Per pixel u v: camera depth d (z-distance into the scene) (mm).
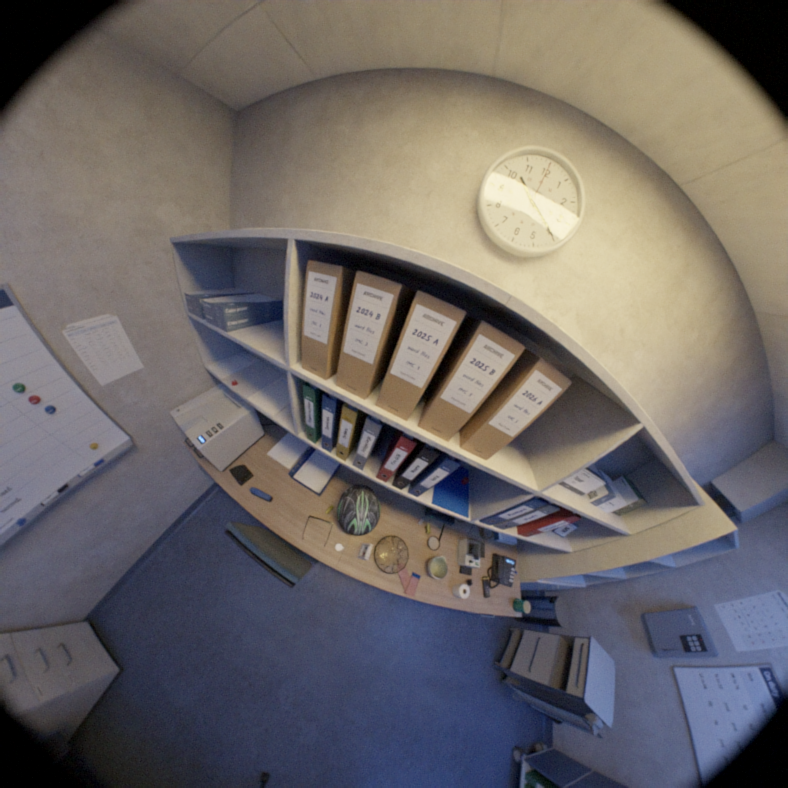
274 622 623
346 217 383
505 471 414
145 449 491
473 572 777
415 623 866
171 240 280
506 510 521
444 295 459
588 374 240
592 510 394
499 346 259
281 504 782
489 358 278
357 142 220
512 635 752
